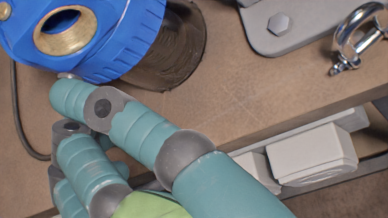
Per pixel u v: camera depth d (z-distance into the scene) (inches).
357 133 39.42
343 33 11.25
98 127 6.32
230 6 15.73
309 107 13.64
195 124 15.60
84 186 6.06
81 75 12.84
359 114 14.96
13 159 20.17
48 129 19.34
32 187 19.21
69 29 11.52
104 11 10.76
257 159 16.08
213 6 16.10
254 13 14.55
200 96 15.70
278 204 5.34
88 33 11.20
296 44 13.74
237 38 15.36
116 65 12.70
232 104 15.00
